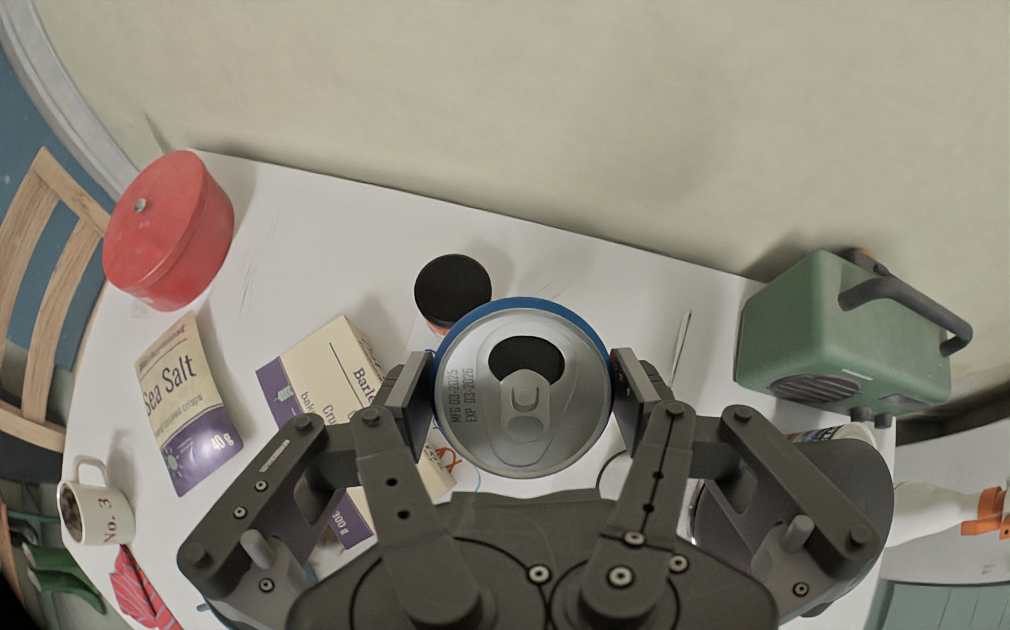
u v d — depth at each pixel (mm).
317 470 79
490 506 65
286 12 244
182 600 169
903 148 222
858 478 93
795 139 264
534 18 236
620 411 120
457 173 414
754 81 233
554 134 334
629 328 394
